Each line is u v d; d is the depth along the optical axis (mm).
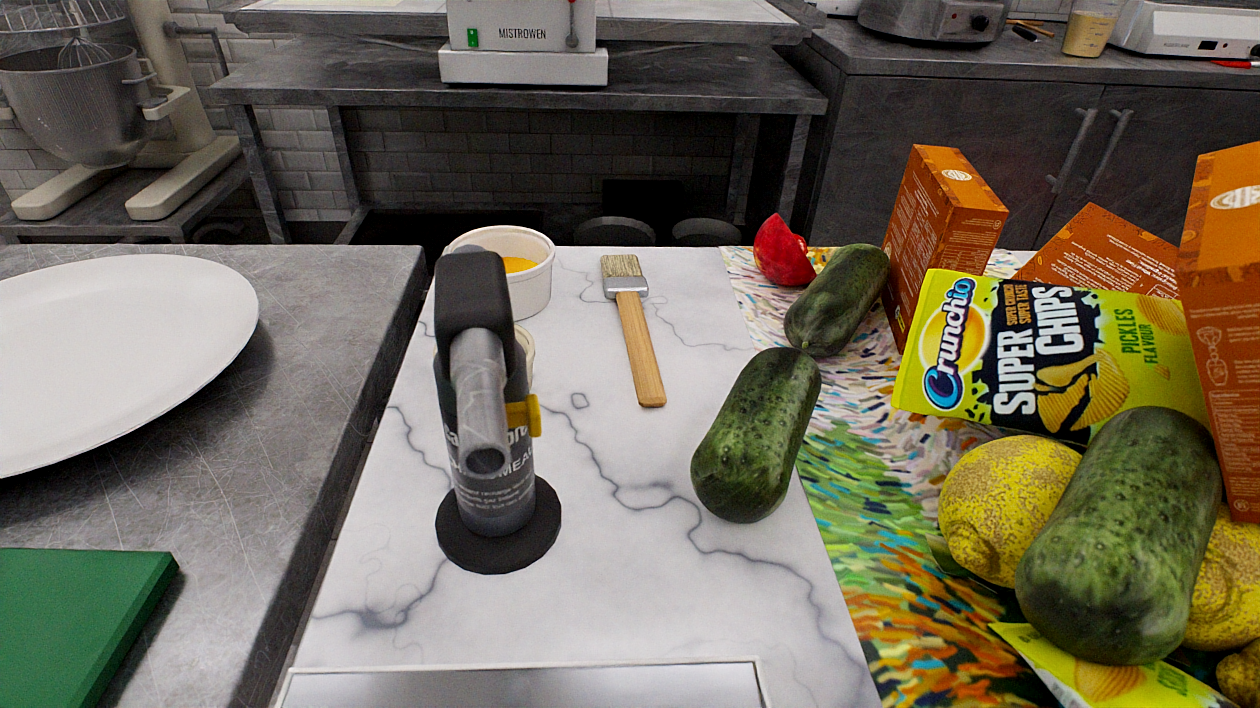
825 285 489
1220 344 245
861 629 317
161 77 1901
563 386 463
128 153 1748
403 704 243
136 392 428
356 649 301
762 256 565
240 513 362
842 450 418
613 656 303
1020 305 374
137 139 1731
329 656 298
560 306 548
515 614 319
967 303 392
